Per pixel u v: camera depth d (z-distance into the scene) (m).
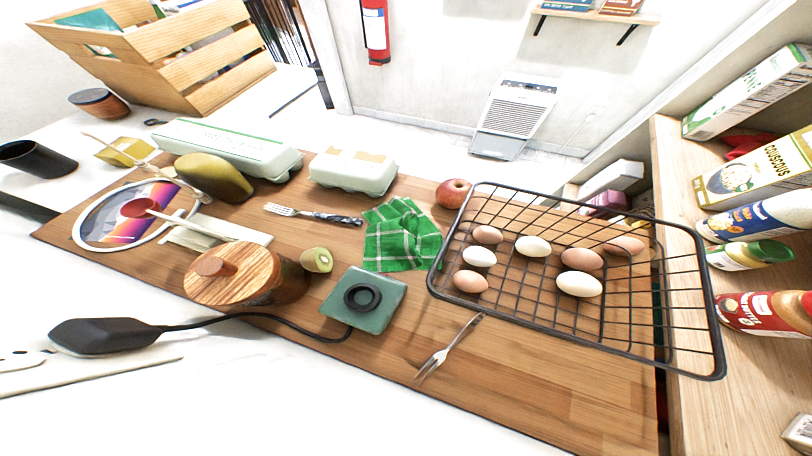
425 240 0.374
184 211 0.410
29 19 0.610
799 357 0.315
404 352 0.296
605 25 1.071
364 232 0.393
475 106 1.655
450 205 0.383
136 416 0.107
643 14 0.995
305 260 0.310
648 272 0.353
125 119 0.674
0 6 0.571
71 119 0.675
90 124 0.661
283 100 0.787
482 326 0.313
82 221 0.403
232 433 0.116
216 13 0.607
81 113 0.691
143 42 0.507
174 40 0.552
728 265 0.364
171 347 0.182
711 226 0.399
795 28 0.426
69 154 0.593
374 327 0.259
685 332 0.332
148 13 0.674
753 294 0.312
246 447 0.111
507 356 0.294
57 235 0.392
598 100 1.368
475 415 0.266
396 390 0.259
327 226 0.400
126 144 0.554
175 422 0.111
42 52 0.646
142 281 0.355
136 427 0.101
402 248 0.339
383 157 0.395
